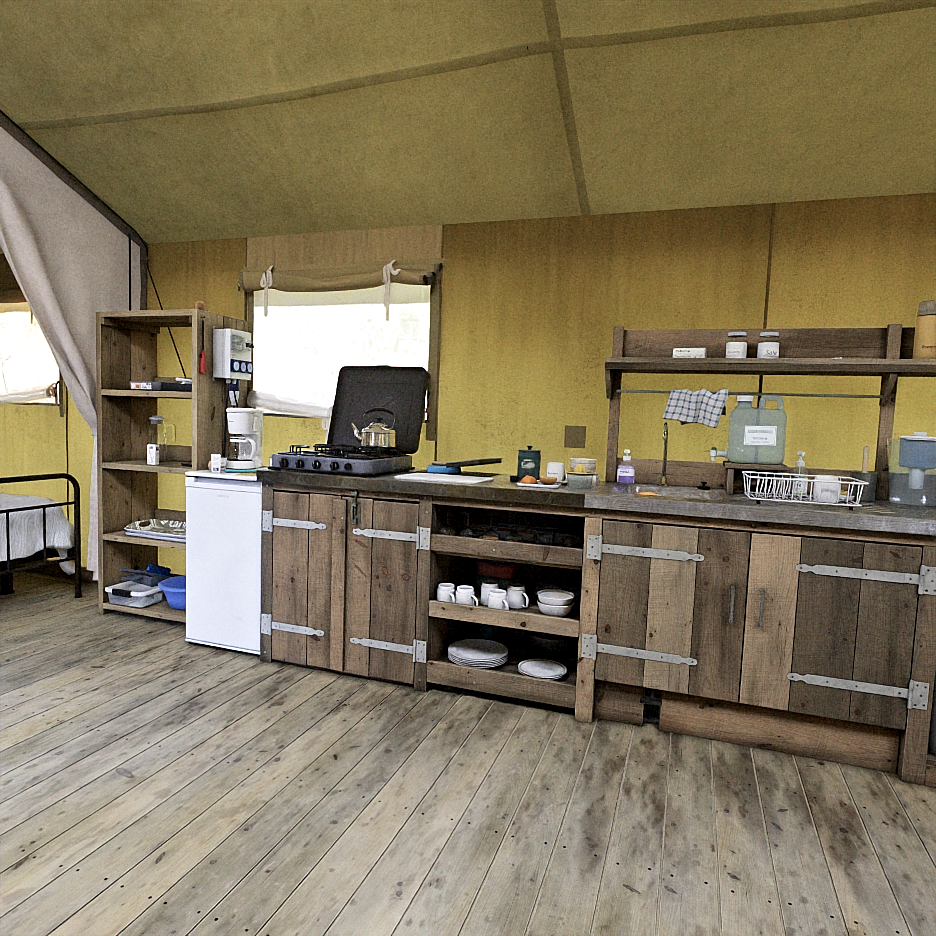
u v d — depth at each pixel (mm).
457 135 2652
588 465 2694
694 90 2285
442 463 3029
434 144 2717
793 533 2183
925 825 1892
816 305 2693
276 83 2524
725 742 2345
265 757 2128
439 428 3274
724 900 1563
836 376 2684
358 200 3124
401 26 2231
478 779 2046
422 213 3145
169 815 1808
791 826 1864
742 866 1686
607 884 1602
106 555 3497
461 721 2431
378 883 1577
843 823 1887
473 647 2835
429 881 1589
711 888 1602
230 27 2324
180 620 3328
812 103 2242
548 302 3056
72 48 2534
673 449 2914
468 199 3000
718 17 2026
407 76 2412
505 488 2473
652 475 2860
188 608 3083
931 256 2548
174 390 3308
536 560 2482
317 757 2142
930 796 2044
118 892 1516
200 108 2707
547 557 2467
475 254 3154
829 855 1742
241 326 3485
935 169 2427
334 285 3299
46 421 4164
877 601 2114
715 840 1796
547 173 2768
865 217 2611
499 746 2257
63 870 1580
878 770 2190
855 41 2016
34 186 3146
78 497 3748
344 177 2981
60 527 3710
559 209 2965
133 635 3208
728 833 1821
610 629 2406
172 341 3742
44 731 2250
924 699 2085
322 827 1781
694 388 2869
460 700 2611
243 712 2438
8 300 4087
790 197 2674
